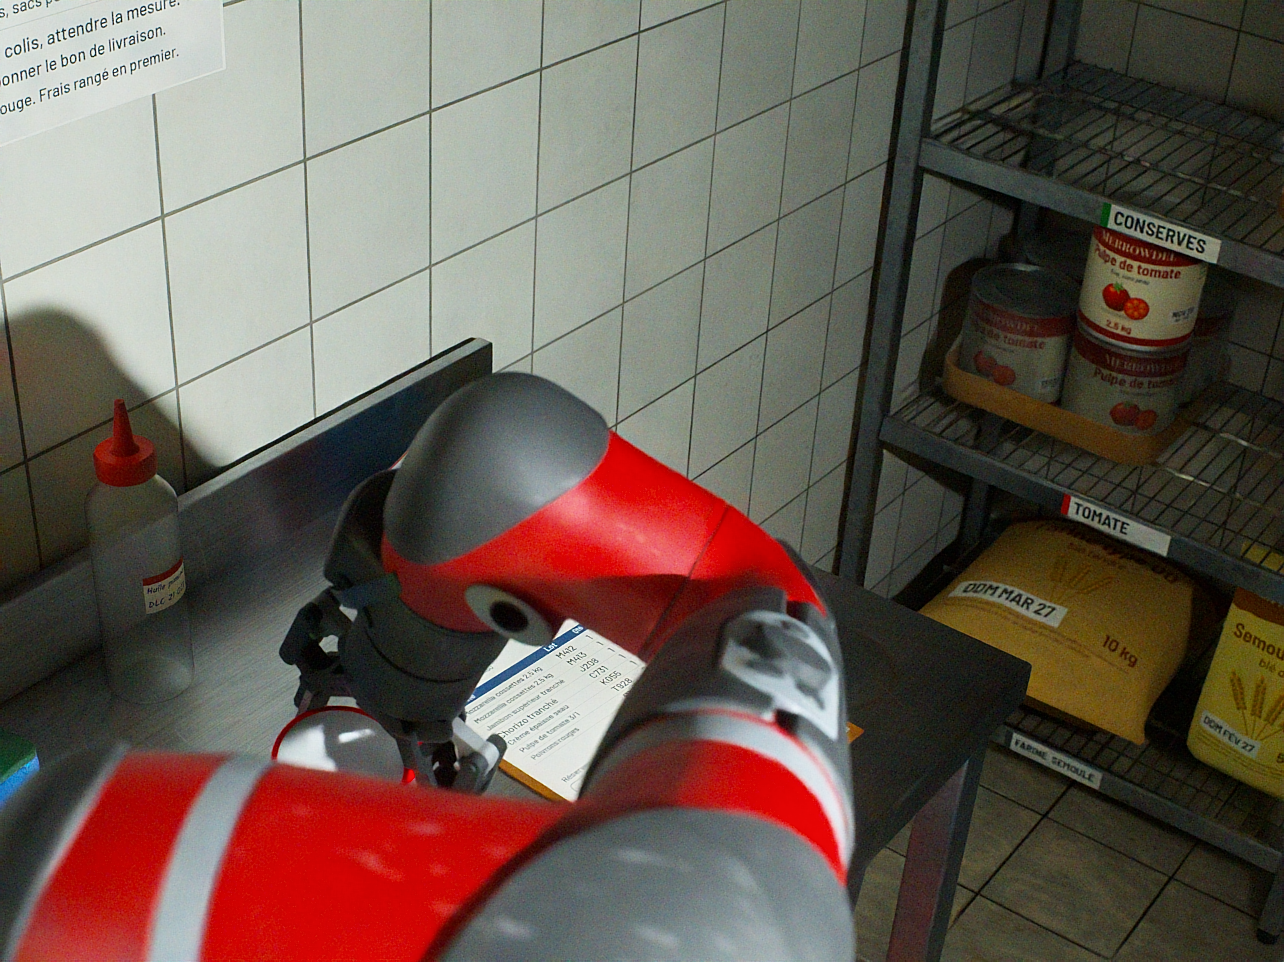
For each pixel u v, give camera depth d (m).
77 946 0.447
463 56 1.596
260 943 0.443
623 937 0.439
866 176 2.311
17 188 1.259
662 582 0.830
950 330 2.721
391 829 0.464
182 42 1.328
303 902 0.447
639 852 0.460
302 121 1.466
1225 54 2.463
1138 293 2.300
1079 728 2.582
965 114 2.482
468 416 0.827
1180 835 2.639
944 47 2.354
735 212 2.081
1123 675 2.520
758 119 2.044
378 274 1.617
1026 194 2.207
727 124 1.995
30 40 1.216
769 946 0.453
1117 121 2.357
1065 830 2.636
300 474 1.578
